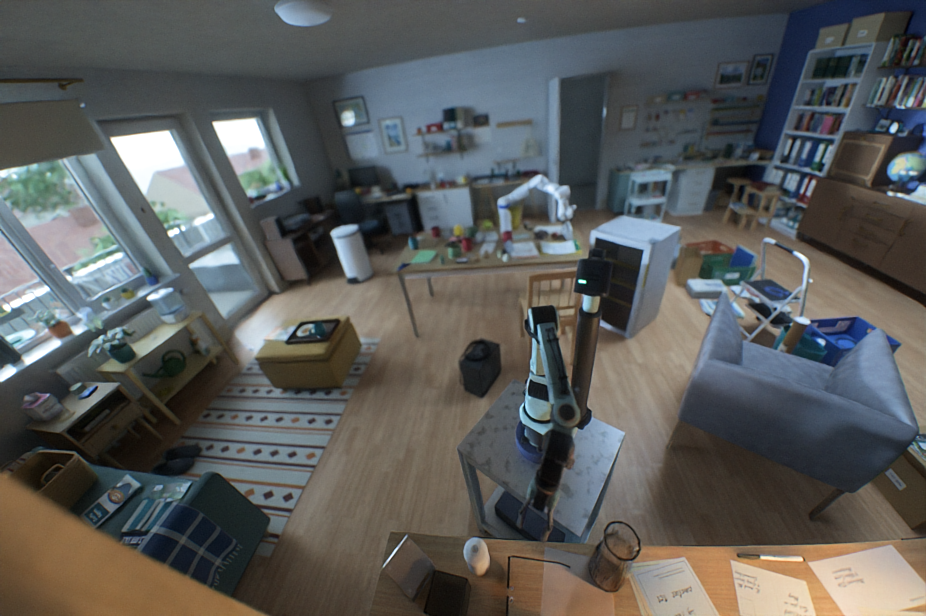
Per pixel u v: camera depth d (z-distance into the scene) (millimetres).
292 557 1447
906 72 2477
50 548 206
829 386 1271
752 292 2153
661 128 4486
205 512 1194
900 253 2424
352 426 2092
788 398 1131
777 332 2323
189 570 1066
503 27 3207
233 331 3348
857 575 567
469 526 1493
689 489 1497
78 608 216
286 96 4251
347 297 3695
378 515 1583
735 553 645
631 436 1785
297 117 4486
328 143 5161
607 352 2396
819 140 3235
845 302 2499
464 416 2058
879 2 2608
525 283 3459
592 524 1320
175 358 2416
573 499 869
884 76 2599
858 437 1017
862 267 2898
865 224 2706
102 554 239
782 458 1246
